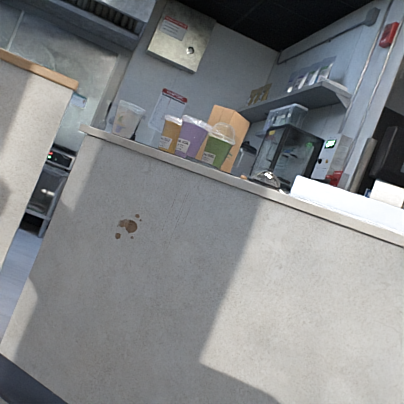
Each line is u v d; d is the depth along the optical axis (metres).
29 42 5.572
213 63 5.969
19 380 1.731
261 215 1.462
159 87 5.864
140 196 1.665
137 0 4.694
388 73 3.458
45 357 1.705
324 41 4.765
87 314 1.664
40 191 5.672
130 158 1.715
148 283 1.584
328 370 1.294
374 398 1.234
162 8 5.827
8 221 1.741
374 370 1.246
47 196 5.689
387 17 3.791
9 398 1.732
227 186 1.530
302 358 1.329
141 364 1.538
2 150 1.726
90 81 5.714
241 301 1.436
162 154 1.634
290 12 4.948
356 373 1.263
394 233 1.270
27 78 1.730
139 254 1.621
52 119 1.752
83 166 1.802
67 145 5.701
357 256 1.319
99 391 1.584
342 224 1.333
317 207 1.372
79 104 5.702
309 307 1.348
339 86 3.900
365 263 1.307
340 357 1.288
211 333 1.457
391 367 1.231
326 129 4.043
